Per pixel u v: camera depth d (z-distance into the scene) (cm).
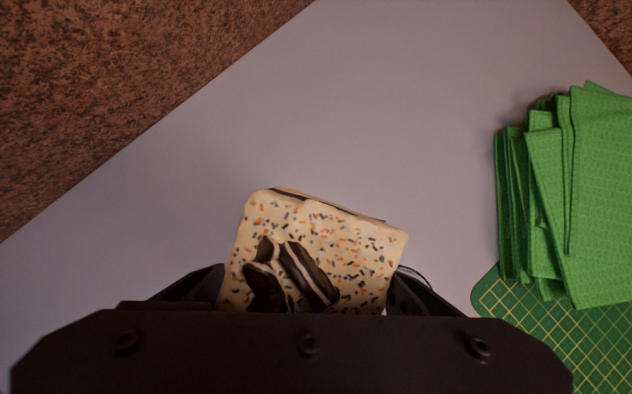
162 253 38.0
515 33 45.6
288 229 10.5
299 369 5.0
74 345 5.1
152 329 5.5
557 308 43.1
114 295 37.0
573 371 42.7
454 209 42.6
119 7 23.1
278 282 10.6
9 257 36.0
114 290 37.1
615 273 34.0
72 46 23.0
